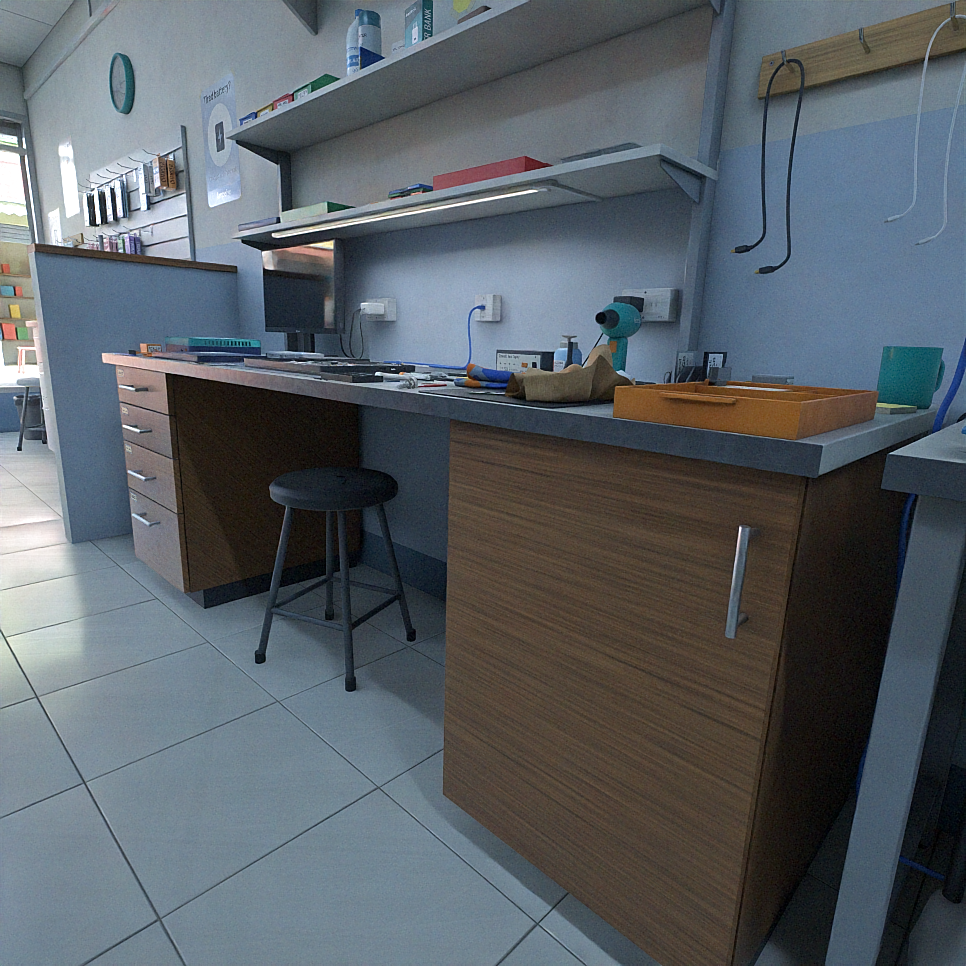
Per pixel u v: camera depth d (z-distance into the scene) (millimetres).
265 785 1206
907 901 1000
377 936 911
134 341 2532
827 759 948
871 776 615
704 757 719
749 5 1175
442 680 1595
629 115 1373
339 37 2033
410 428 2069
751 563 648
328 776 1235
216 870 1013
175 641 1750
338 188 2156
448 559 991
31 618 1860
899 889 850
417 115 1834
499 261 1694
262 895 971
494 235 1693
